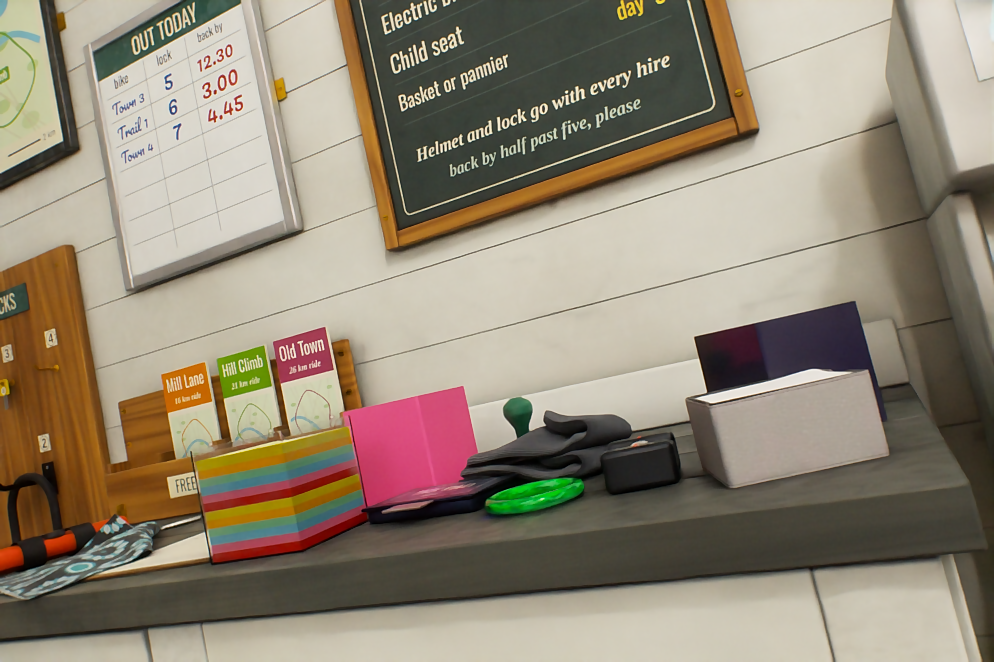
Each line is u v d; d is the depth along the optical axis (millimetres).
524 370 994
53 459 1373
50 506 1305
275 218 1153
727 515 413
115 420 1331
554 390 955
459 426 800
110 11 1327
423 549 497
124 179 1294
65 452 1361
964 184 555
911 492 375
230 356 1155
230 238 1192
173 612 595
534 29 969
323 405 1070
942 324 789
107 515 1312
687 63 886
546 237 978
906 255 803
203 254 1211
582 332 959
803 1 843
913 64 568
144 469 1193
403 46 1054
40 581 712
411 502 621
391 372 1083
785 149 853
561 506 536
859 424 462
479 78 1003
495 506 546
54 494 1312
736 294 878
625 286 934
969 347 682
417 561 498
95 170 1348
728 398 496
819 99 837
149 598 607
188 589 588
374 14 1074
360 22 1084
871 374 591
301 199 1150
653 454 525
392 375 1082
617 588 452
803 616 407
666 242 912
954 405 785
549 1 960
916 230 798
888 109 808
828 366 582
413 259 1065
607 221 943
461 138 1016
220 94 1198
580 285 959
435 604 506
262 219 1164
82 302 1361
